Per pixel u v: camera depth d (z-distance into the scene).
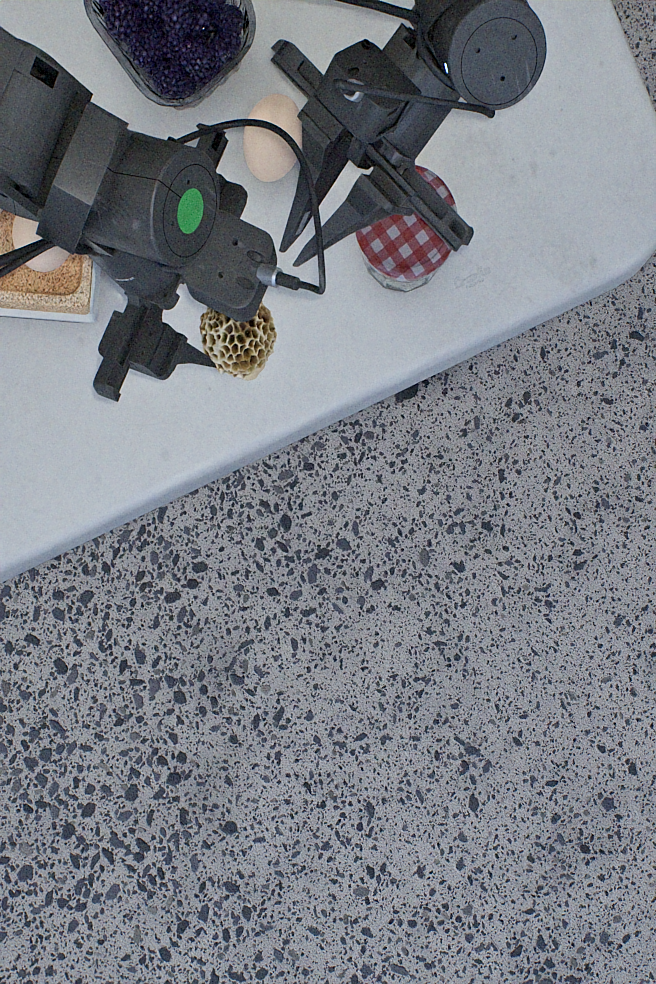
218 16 1.385
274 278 1.151
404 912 2.085
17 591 2.126
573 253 1.411
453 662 2.115
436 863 2.091
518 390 2.149
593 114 1.422
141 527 2.133
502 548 2.129
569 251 1.411
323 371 1.402
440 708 2.110
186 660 2.117
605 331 2.156
